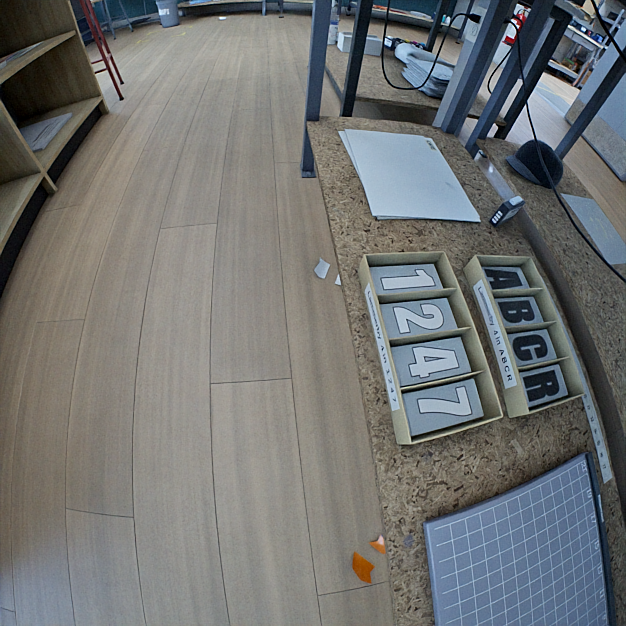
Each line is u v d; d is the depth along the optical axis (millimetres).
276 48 1700
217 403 565
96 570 359
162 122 1079
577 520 287
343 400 589
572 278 556
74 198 828
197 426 538
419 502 332
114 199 828
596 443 366
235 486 489
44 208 801
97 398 537
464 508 320
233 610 364
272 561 422
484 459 361
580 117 720
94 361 576
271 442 537
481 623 223
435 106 918
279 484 498
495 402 363
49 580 320
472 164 731
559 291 786
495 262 512
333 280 730
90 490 441
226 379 591
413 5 2774
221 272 717
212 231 780
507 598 238
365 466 525
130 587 356
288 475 508
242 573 405
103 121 1101
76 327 610
